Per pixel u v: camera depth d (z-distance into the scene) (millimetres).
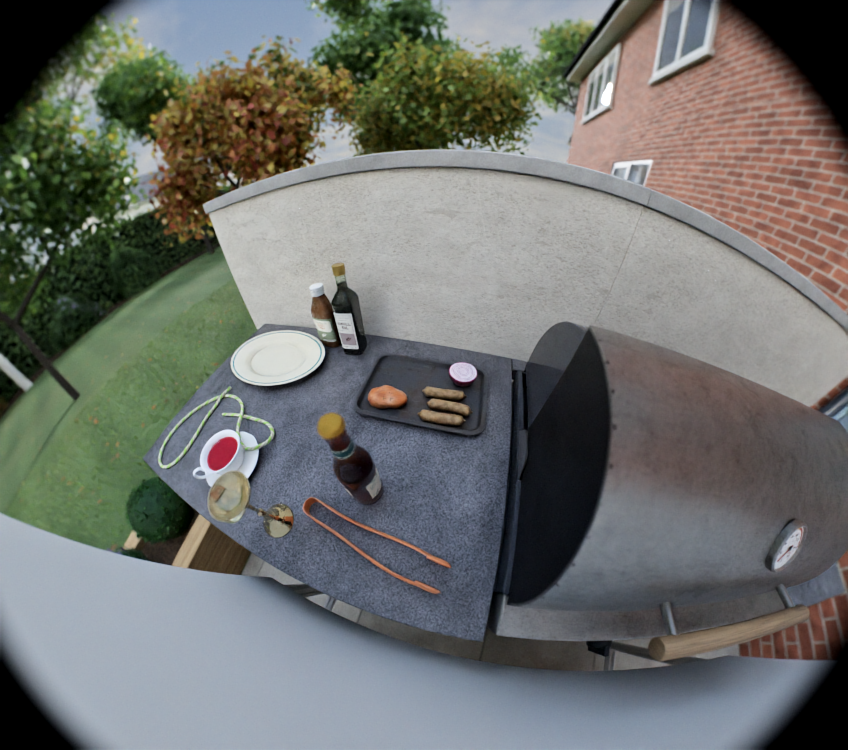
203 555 689
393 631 789
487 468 439
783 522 90
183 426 501
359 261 563
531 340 596
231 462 383
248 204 479
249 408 545
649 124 1388
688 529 131
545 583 188
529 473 349
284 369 633
